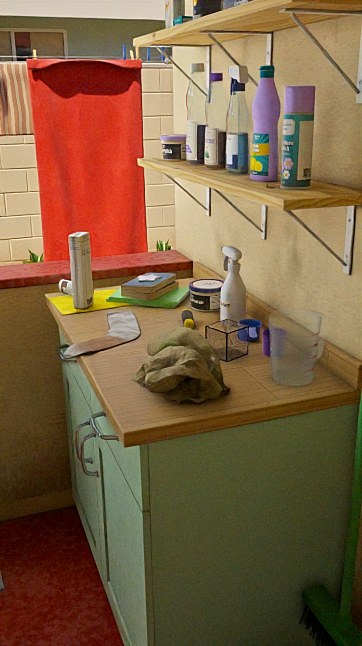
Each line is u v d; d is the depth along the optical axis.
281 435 1.391
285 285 1.706
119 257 2.408
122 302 2.025
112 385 1.449
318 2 1.114
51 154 3.681
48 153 3.673
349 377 1.432
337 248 1.451
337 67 1.257
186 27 1.556
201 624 1.489
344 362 1.443
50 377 2.314
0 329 2.195
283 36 1.555
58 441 2.408
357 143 1.332
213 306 1.934
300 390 1.412
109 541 1.809
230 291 1.774
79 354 1.617
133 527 1.472
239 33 1.571
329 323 1.523
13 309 2.189
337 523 1.537
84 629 1.931
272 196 1.254
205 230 2.200
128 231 3.975
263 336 1.594
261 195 1.294
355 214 1.370
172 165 1.856
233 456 1.365
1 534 2.359
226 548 1.441
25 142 5.270
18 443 2.354
